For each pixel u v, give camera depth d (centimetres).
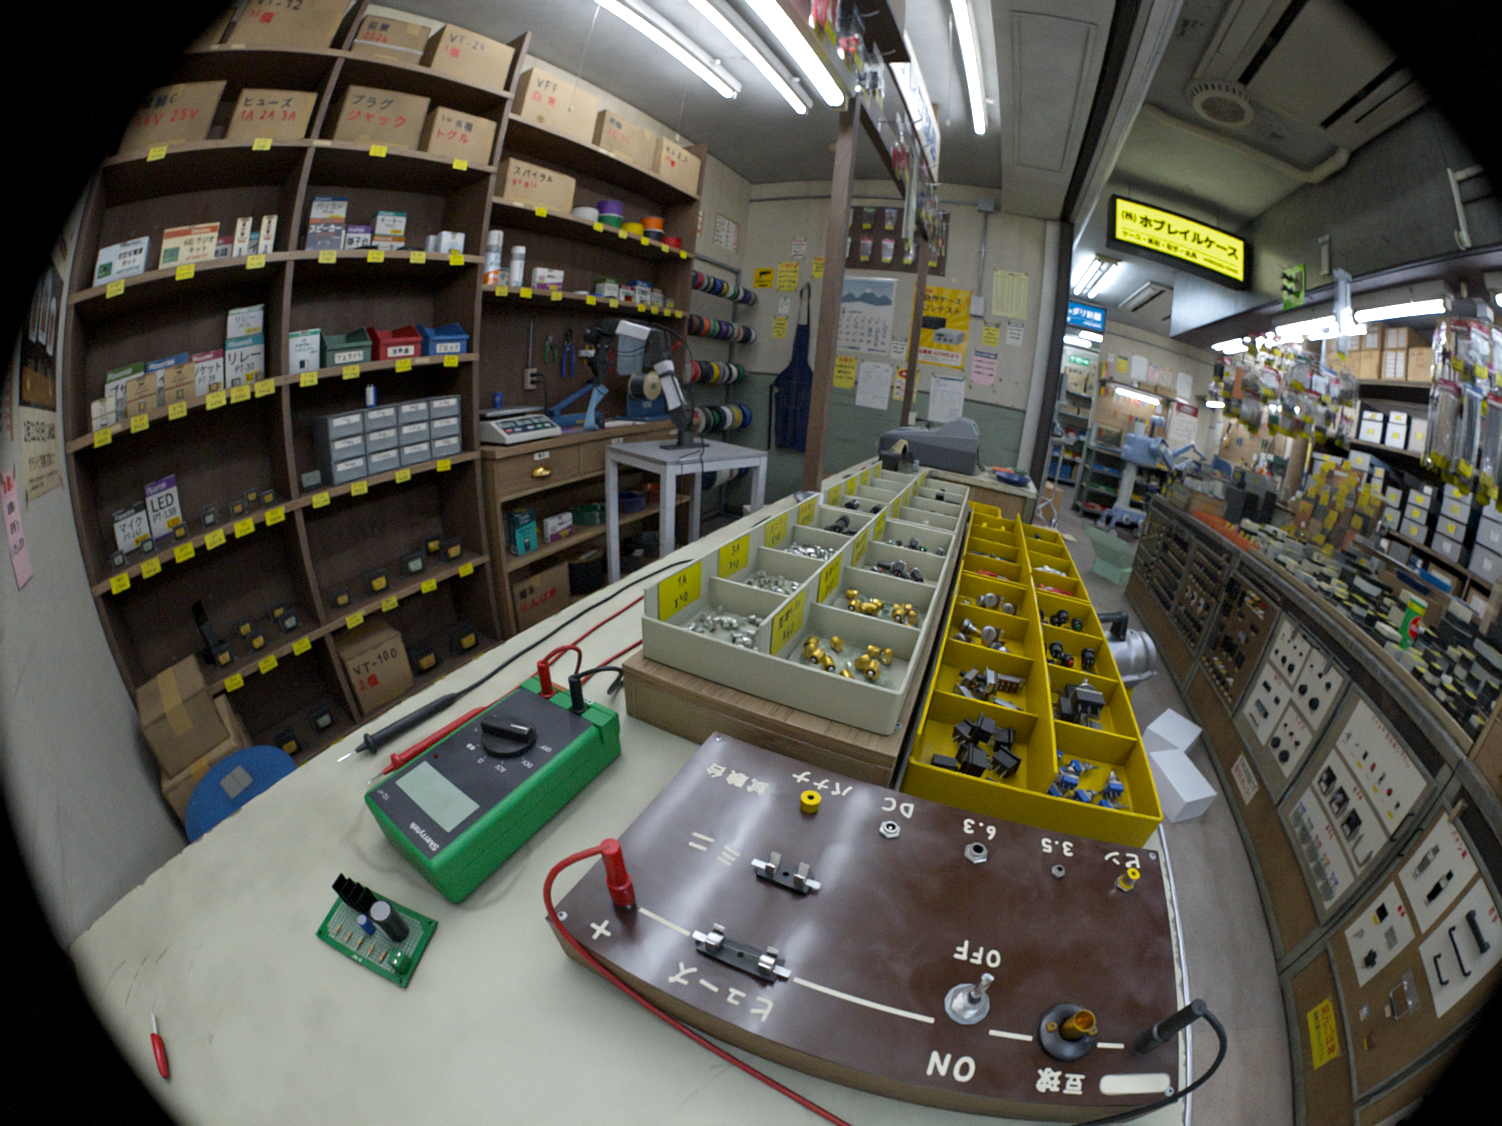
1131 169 143.3
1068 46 67.5
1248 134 71.5
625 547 246.7
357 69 40.1
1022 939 18.4
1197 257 153.6
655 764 33.8
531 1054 13.8
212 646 69.7
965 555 68.9
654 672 35.8
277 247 58.0
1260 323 159.0
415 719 31.9
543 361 180.8
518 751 27.0
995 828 25.3
